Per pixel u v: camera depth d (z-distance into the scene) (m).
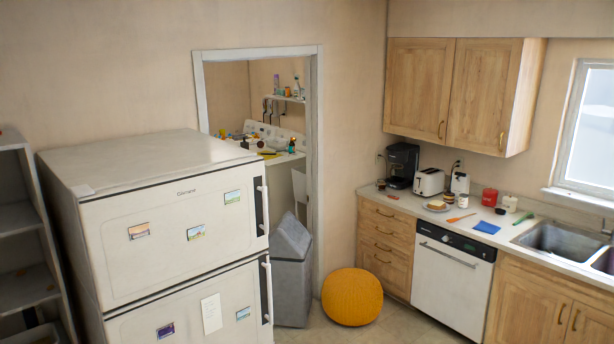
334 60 3.056
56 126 2.038
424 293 3.245
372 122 3.496
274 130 5.058
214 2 2.377
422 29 3.074
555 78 2.778
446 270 3.031
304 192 4.229
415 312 3.459
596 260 2.480
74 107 2.066
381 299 3.293
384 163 3.740
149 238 1.620
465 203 3.146
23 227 1.735
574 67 2.711
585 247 2.736
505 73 2.696
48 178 1.859
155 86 2.287
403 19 3.179
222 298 1.924
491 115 2.822
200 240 1.768
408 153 3.505
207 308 1.878
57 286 1.938
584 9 2.298
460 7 2.820
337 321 3.267
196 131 2.334
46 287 1.932
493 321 2.853
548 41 2.761
